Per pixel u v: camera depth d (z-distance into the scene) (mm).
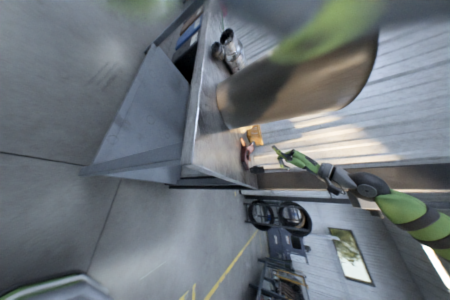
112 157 649
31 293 386
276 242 5082
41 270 495
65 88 655
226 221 2116
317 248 5038
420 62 579
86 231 625
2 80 497
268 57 261
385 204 281
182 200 1272
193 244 1294
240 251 2428
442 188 422
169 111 1114
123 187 812
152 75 1012
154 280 875
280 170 724
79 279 475
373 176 308
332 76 205
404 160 498
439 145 471
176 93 1260
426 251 3221
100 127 761
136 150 772
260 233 4484
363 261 4347
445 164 437
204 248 1444
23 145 512
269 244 5174
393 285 3898
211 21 466
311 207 5623
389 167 501
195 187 978
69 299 402
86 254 610
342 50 186
